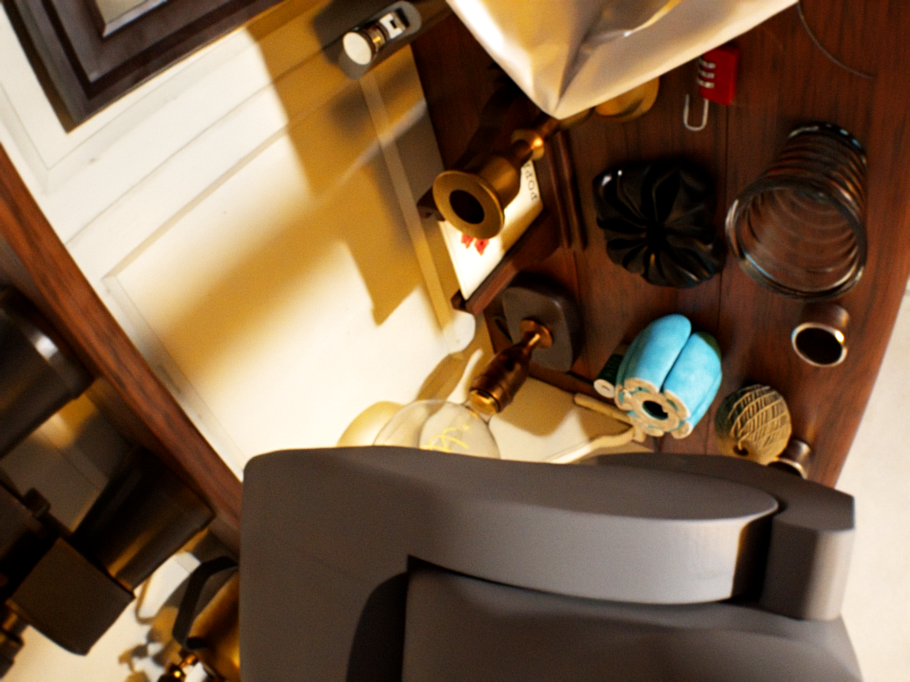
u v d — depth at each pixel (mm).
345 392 629
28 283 235
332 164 531
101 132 367
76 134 355
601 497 91
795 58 365
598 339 681
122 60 335
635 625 73
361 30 402
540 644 70
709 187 464
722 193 471
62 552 304
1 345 260
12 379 261
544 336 678
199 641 437
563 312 647
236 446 535
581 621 74
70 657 441
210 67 409
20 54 308
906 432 908
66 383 279
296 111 476
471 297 519
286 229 514
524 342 675
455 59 532
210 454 314
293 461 116
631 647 63
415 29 389
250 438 547
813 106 379
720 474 115
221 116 426
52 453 399
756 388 574
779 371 556
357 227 577
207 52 409
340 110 520
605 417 744
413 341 691
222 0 360
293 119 478
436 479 96
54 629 301
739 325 550
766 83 390
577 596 80
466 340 757
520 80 325
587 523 80
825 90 366
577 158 533
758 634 64
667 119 456
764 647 60
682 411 544
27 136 329
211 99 416
